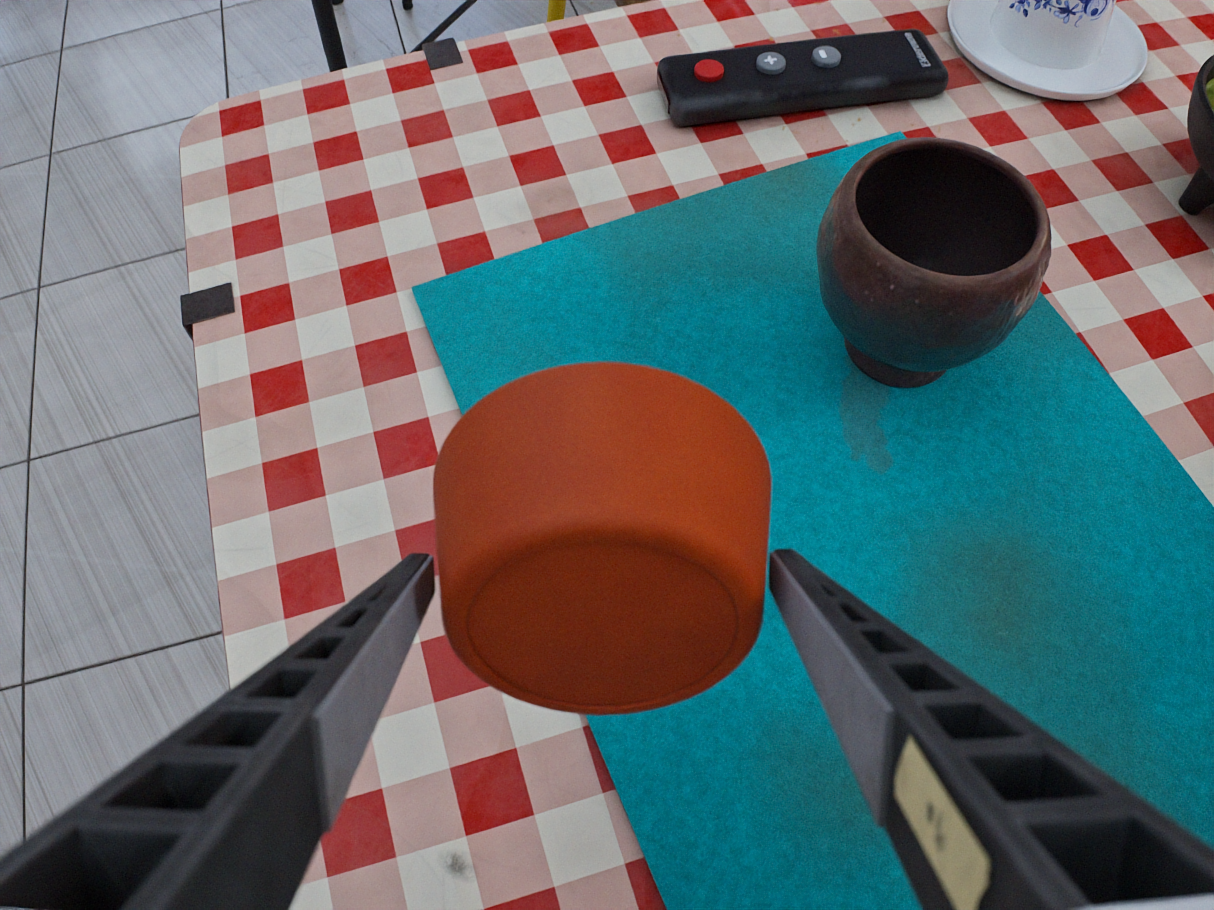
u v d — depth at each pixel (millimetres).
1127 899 79
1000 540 362
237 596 367
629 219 459
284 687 123
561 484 154
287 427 408
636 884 307
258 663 352
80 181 1587
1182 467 375
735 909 298
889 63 494
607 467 155
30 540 1219
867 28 540
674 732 330
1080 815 80
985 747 95
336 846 317
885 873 302
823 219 366
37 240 1516
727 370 410
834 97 491
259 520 385
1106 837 80
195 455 1279
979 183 371
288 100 525
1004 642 341
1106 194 463
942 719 108
